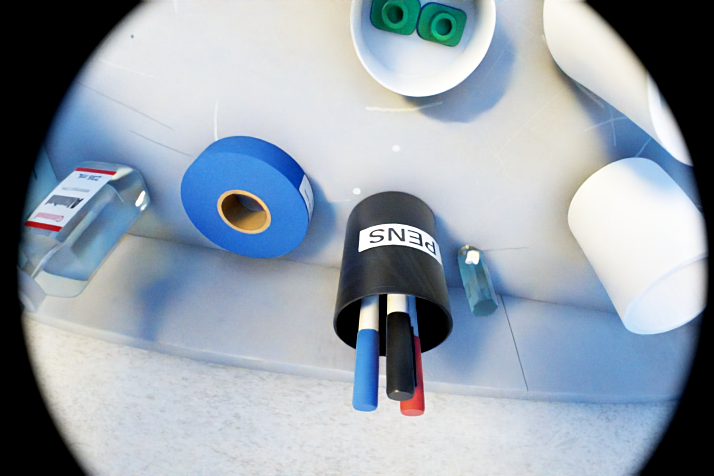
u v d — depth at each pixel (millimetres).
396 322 160
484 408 239
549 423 238
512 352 255
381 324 222
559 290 291
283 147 199
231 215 222
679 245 124
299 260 280
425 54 150
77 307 207
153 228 259
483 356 247
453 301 282
